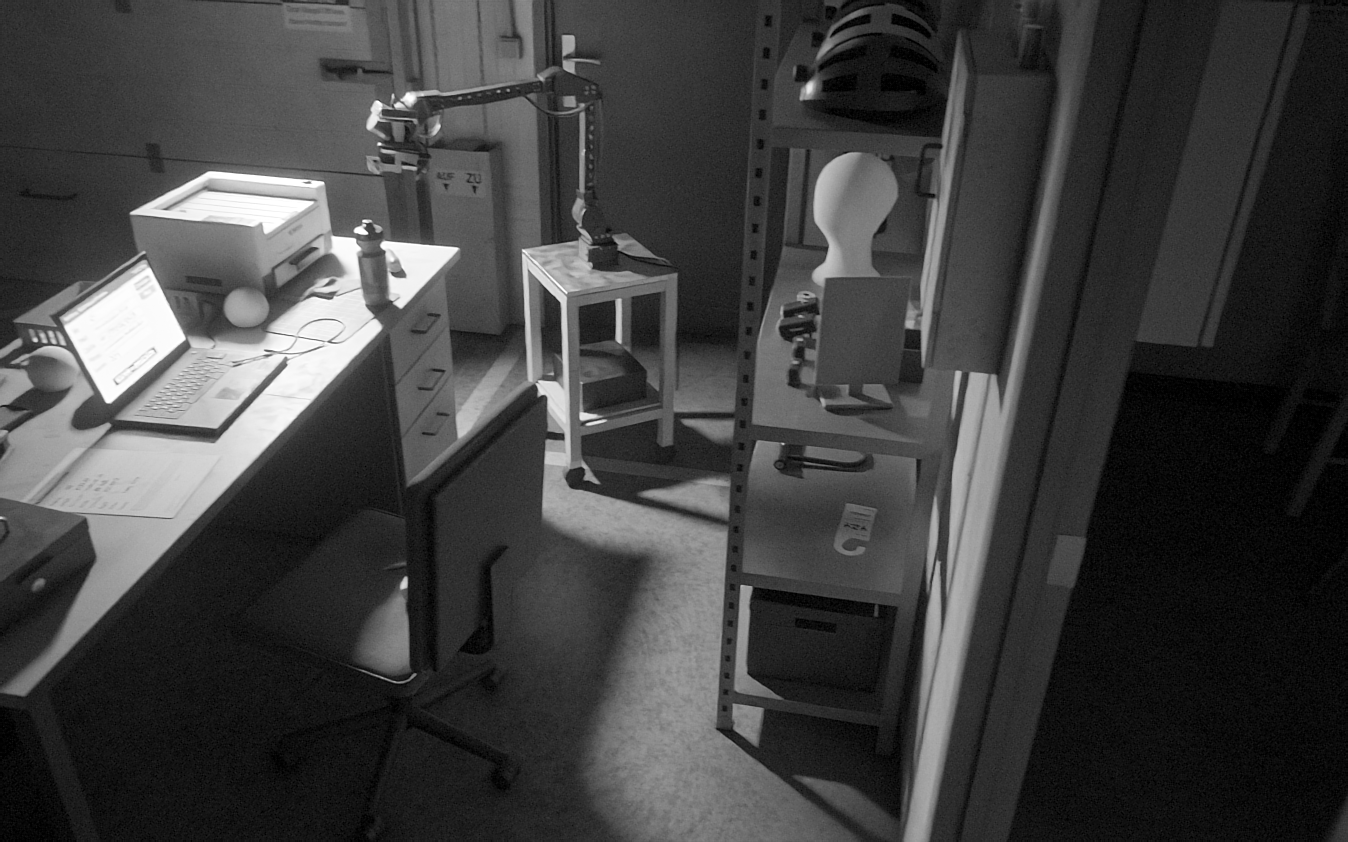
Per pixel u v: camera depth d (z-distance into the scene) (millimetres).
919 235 3947
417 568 1907
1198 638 2866
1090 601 2991
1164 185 1194
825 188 2637
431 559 1900
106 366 2255
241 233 2700
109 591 1797
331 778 2440
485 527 2044
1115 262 1233
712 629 2878
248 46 4039
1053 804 2396
